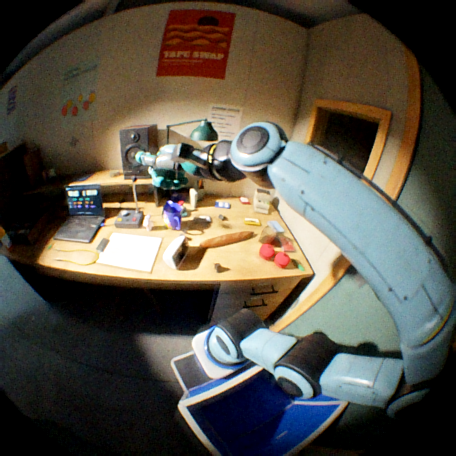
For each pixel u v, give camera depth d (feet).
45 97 1.412
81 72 1.454
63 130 2.272
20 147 1.753
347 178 0.368
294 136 3.035
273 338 0.975
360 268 0.353
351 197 0.356
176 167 0.881
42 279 3.111
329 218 0.402
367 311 1.319
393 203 0.290
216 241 2.641
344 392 0.341
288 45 1.619
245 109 2.771
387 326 0.936
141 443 1.016
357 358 0.445
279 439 0.811
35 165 2.226
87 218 2.721
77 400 1.334
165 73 2.084
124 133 2.222
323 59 1.369
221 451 0.653
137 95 2.300
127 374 2.481
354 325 1.465
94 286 4.107
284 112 2.799
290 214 3.444
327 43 1.003
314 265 2.580
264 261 2.546
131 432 1.219
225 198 4.003
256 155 0.546
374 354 0.946
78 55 1.059
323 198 0.411
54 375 1.526
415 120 0.429
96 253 2.168
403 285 0.216
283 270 2.433
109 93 2.097
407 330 0.172
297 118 2.792
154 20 1.035
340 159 0.409
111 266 2.071
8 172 1.558
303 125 2.645
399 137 0.779
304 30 1.175
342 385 0.371
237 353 1.153
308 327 2.450
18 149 1.697
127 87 2.122
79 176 2.872
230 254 2.588
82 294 3.775
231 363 1.457
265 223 3.375
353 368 0.402
